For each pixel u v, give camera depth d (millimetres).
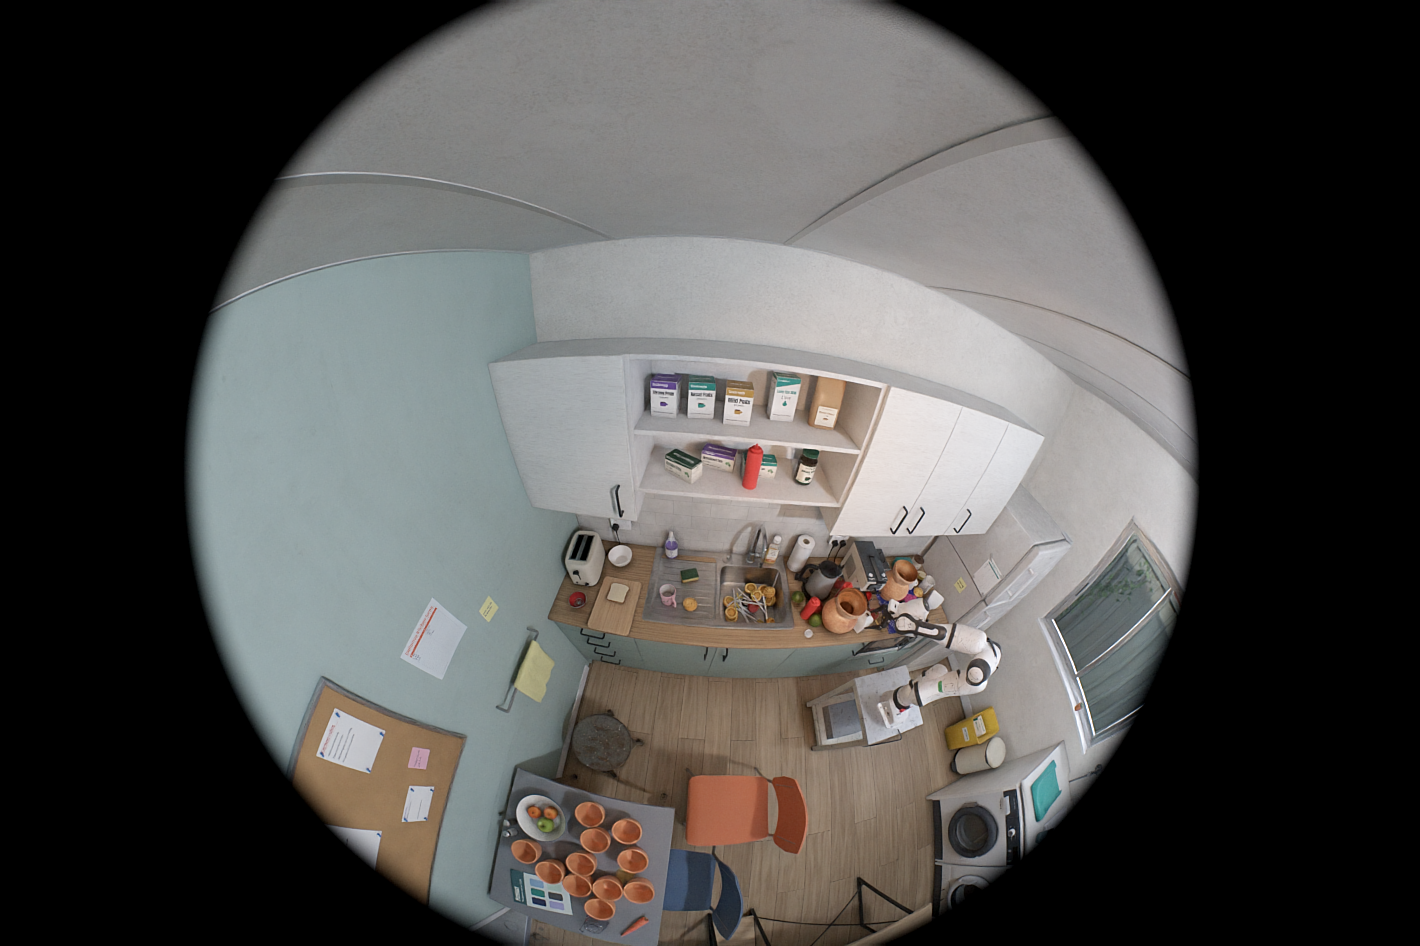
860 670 1682
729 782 869
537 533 1164
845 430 957
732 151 211
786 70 60
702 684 1694
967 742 766
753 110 122
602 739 1090
